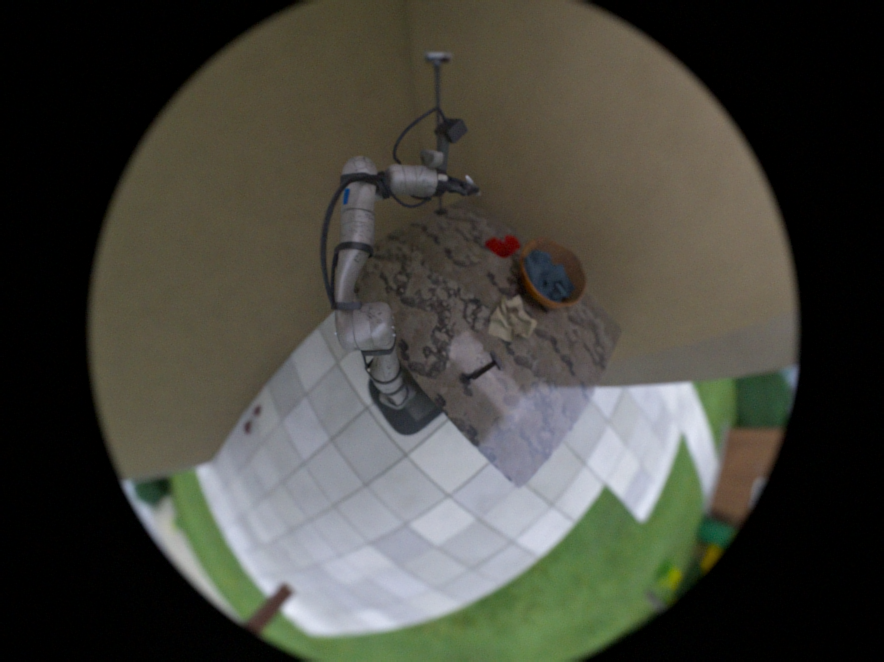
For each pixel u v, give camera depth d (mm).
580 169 329
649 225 258
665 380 431
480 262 631
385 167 732
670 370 391
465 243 670
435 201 1095
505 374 484
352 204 204
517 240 679
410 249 661
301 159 391
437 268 620
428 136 619
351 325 233
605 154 224
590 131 200
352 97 280
